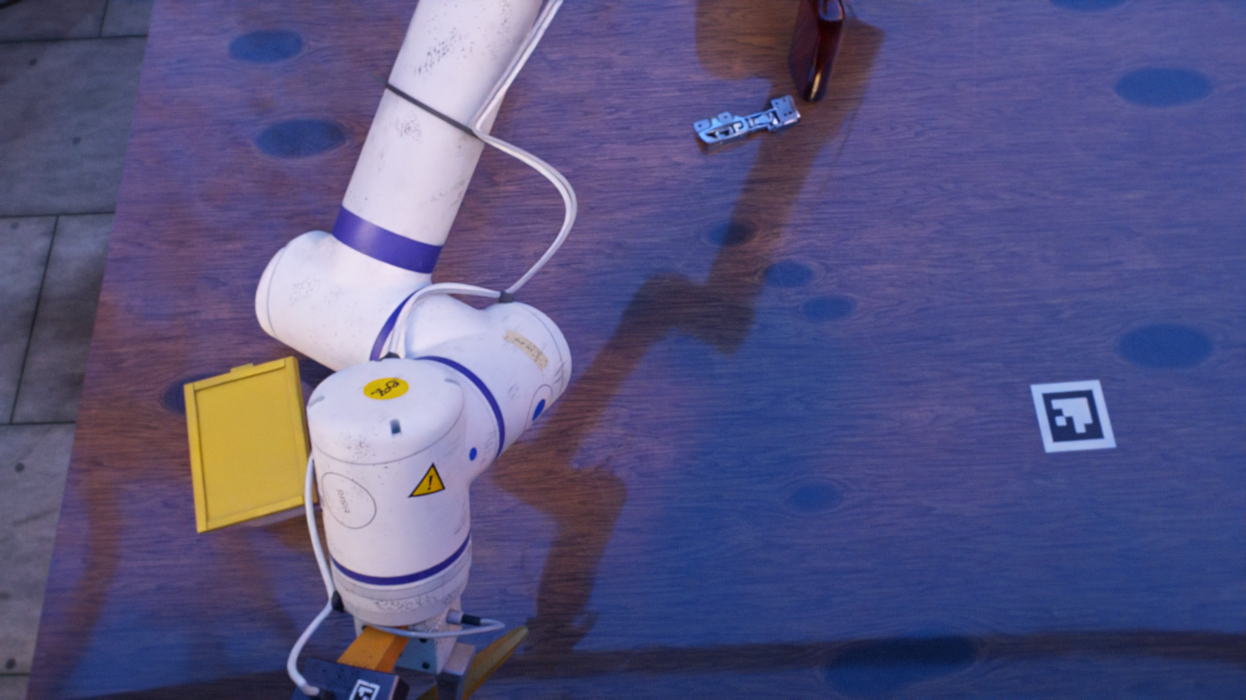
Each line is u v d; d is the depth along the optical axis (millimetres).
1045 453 1042
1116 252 1124
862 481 1041
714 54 1257
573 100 1242
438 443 509
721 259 1147
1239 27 1231
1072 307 1102
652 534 1031
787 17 1273
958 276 1123
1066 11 1254
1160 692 913
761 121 1198
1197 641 964
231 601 1028
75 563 1051
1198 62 1215
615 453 1066
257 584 1033
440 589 562
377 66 1277
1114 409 1056
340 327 623
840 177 1180
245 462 971
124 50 2394
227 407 994
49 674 1009
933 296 1116
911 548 1012
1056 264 1123
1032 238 1136
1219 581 984
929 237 1144
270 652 1006
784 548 1019
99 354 1143
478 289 666
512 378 603
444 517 539
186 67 1293
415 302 624
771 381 1088
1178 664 957
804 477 1045
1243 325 1084
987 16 1257
